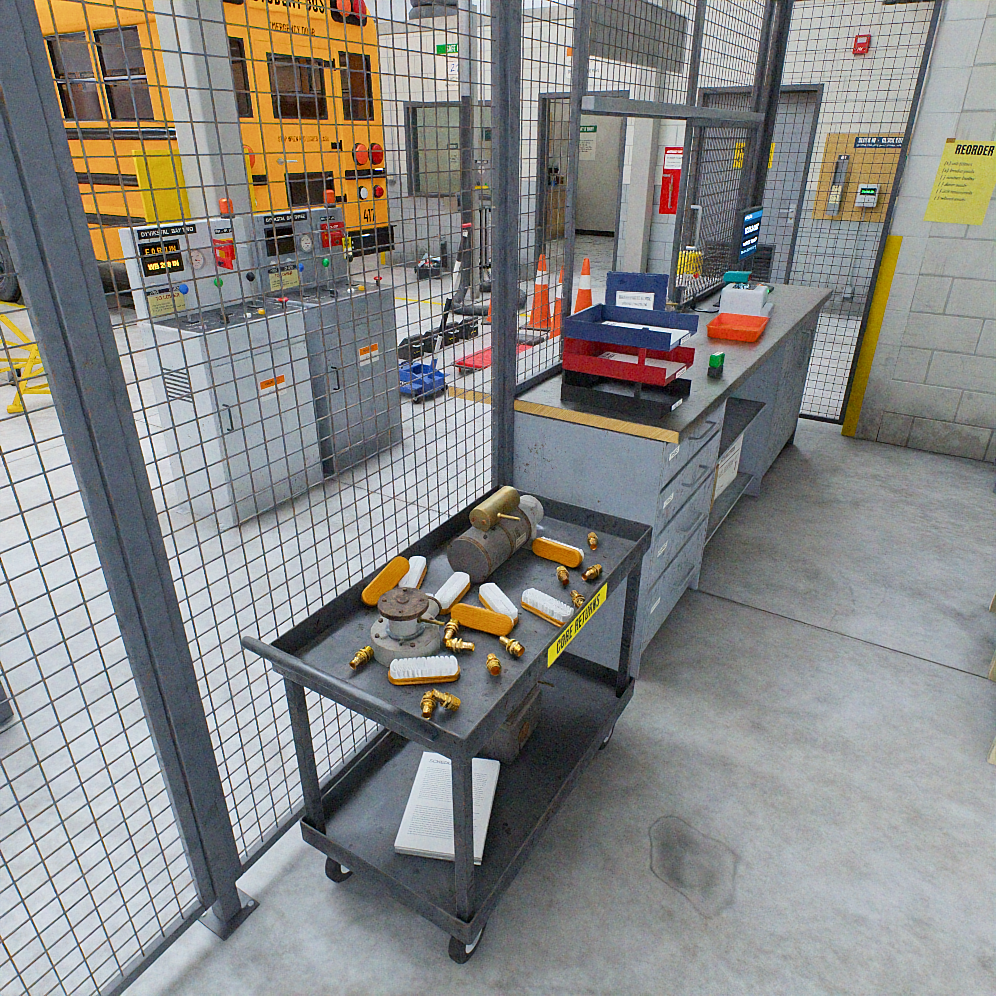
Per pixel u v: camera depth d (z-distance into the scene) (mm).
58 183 1036
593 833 1980
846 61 6907
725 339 3042
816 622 2842
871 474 4091
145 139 6005
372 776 1935
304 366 3656
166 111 5756
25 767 2187
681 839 1964
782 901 1804
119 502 1238
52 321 1086
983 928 1743
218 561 3249
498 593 1714
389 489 3914
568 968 1659
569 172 2361
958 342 4092
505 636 1624
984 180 3755
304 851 1930
